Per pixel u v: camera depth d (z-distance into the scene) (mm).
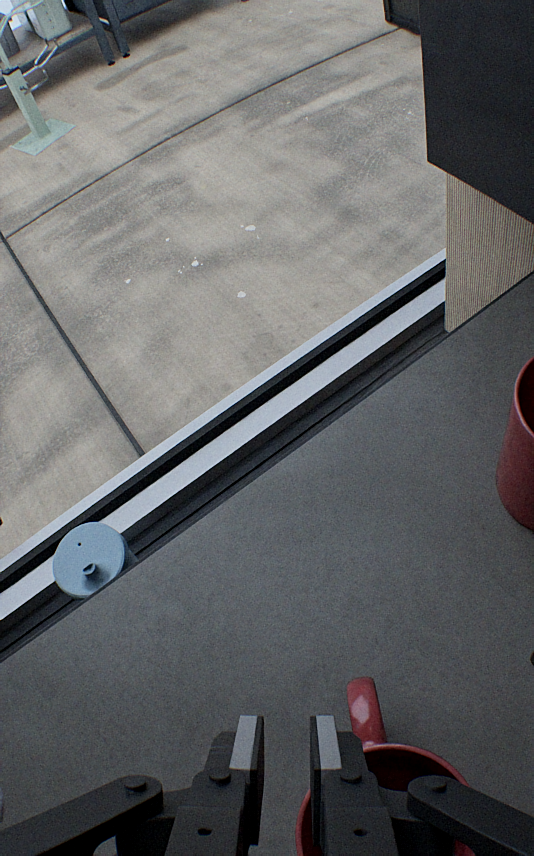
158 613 409
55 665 402
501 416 435
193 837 96
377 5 2220
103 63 2395
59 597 673
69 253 1660
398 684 355
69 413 1347
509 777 312
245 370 1308
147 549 684
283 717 358
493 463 417
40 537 720
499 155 421
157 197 1712
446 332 758
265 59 2084
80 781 357
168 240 1592
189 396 1302
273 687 369
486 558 384
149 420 1290
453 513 405
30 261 1685
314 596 395
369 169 1594
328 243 1465
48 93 2348
